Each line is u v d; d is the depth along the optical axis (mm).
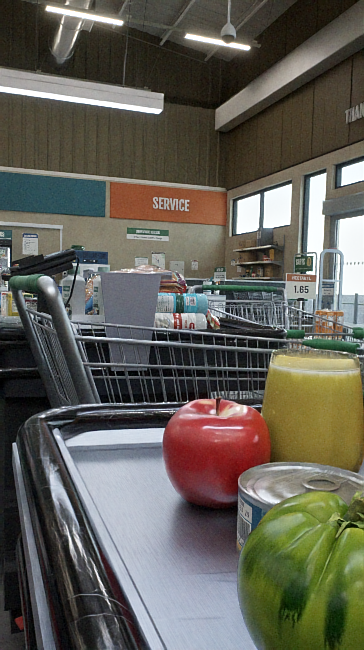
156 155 11712
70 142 11098
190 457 362
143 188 11607
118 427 544
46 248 11041
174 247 11982
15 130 10717
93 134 11244
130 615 206
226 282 9202
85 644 187
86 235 11298
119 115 11398
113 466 467
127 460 484
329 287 8328
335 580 184
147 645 194
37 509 309
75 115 11063
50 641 237
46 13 10745
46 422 484
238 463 359
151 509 379
